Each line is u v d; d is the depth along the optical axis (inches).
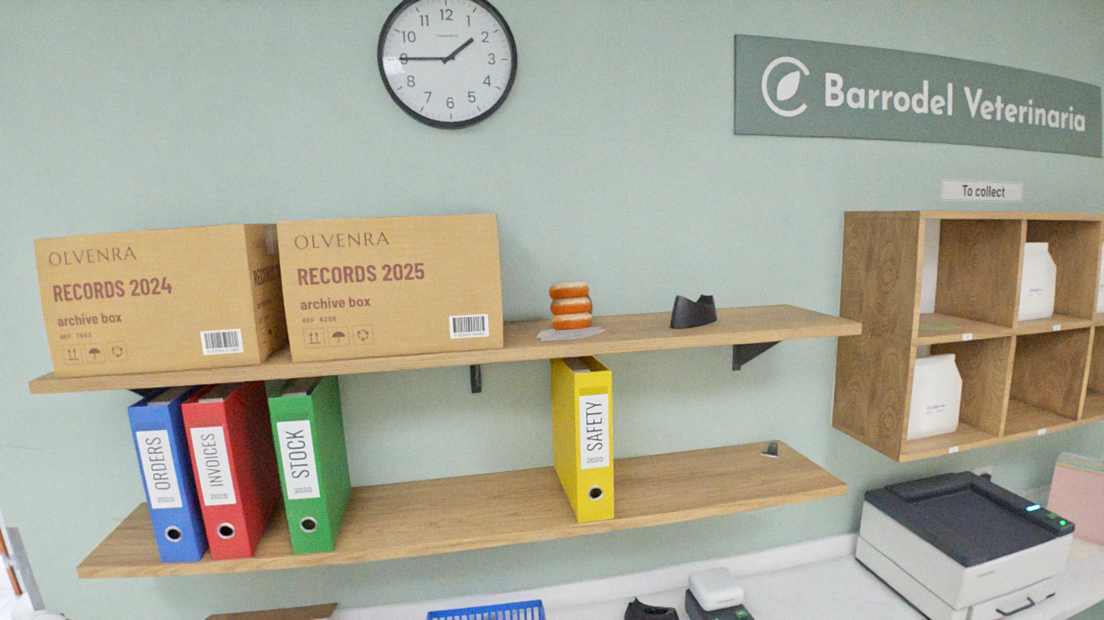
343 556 41.33
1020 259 49.74
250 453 42.77
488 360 40.80
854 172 56.37
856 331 46.37
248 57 44.10
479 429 53.57
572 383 43.25
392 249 38.50
